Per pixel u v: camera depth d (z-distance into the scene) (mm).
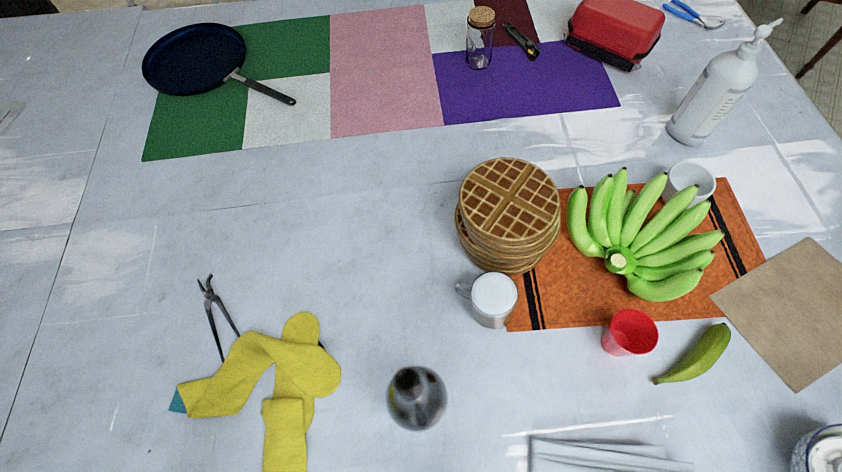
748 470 668
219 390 743
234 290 839
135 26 1236
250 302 826
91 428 729
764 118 999
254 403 738
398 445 700
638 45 1000
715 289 802
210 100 1081
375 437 707
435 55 1129
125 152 1015
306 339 776
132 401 747
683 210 747
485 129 1010
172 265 869
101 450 712
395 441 703
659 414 709
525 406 722
